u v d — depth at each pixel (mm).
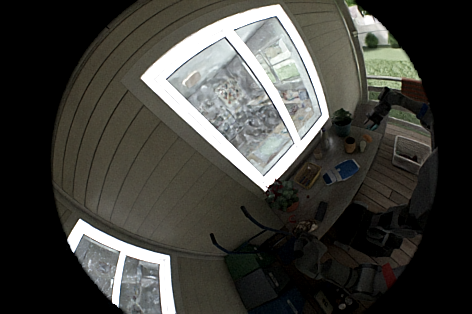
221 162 619
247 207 884
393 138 862
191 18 236
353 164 600
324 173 762
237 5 254
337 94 842
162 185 518
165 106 389
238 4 251
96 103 208
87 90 154
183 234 720
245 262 901
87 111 191
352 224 769
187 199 622
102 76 177
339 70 726
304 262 253
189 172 564
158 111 383
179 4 165
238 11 278
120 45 157
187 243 782
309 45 503
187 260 758
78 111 157
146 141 409
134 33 161
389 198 662
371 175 973
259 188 839
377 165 956
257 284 677
